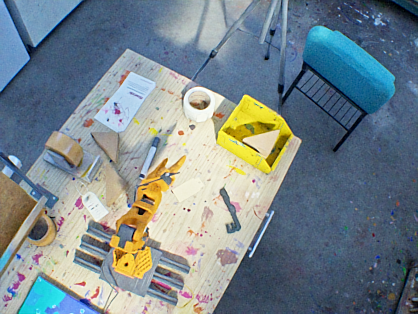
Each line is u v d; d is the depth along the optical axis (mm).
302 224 1983
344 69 1506
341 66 1505
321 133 2220
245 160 1121
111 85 1185
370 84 1434
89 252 974
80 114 1133
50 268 943
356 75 1466
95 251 955
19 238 788
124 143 1110
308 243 1944
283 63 1679
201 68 1961
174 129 1145
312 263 1902
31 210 860
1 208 723
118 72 1208
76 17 2397
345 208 2044
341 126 2257
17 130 2024
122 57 1234
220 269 995
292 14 2603
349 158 2174
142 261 943
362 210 2050
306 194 2054
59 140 950
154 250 968
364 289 1868
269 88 2307
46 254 956
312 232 1970
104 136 1074
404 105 2392
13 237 829
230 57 2373
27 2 1852
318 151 2169
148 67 1227
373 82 1408
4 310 879
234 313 1765
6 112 2061
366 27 2656
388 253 1961
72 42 2306
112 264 941
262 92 2289
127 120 1139
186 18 2474
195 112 1117
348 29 2617
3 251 808
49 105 2108
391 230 2018
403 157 2223
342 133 2238
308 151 2161
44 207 1007
